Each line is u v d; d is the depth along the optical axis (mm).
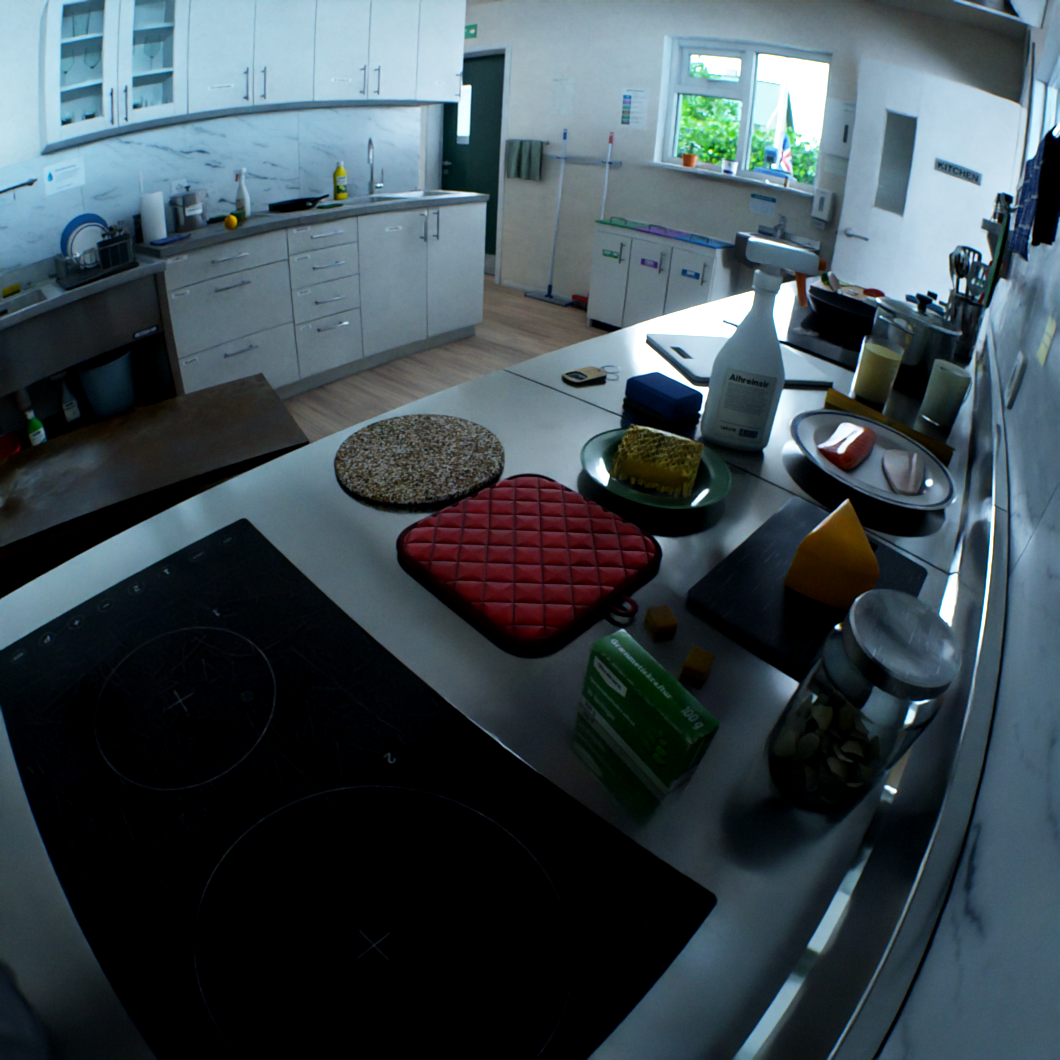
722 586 495
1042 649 238
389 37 2204
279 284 2349
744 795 341
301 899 268
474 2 3258
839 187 2582
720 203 3128
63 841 259
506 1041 213
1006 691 267
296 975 231
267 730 358
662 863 300
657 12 2631
